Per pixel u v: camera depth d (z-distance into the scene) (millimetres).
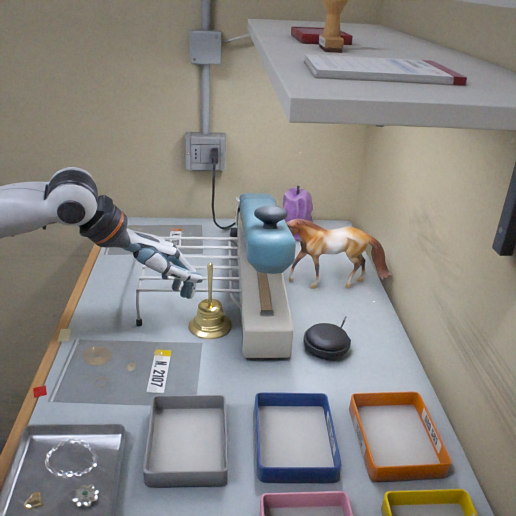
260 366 849
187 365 844
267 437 712
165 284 1058
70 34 1131
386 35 912
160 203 1334
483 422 682
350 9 1133
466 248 743
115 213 739
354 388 811
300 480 650
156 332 918
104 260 1133
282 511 611
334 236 1016
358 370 848
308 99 420
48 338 1522
